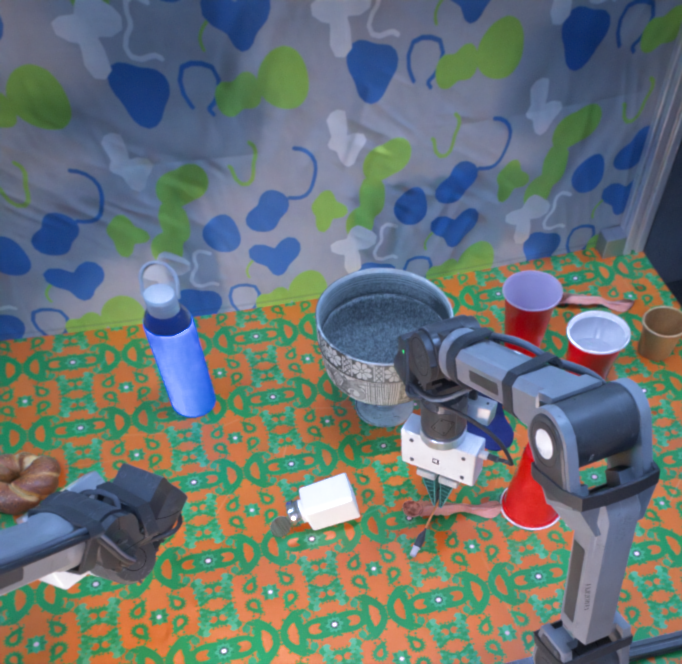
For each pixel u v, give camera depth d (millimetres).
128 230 1195
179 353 1104
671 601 1040
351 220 1274
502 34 1123
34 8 970
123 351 1290
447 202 1297
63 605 1024
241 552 1075
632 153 1328
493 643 1001
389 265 1361
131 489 777
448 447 949
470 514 1117
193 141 1119
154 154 1120
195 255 1252
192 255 1251
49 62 1012
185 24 1014
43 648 990
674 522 1113
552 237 1413
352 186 1230
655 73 1233
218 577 1051
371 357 1202
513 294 1247
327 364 1096
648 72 1229
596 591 702
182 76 1056
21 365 1264
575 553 692
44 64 1013
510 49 1141
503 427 1209
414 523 1107
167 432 1195
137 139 1101
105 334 1310
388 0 1052
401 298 1170
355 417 1221
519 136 1244
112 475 1146
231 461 1166
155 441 1185
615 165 1336
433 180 1259
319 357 1294
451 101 1172
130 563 744
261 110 1110
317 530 1098
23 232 1164
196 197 1181
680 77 1209
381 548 1082
